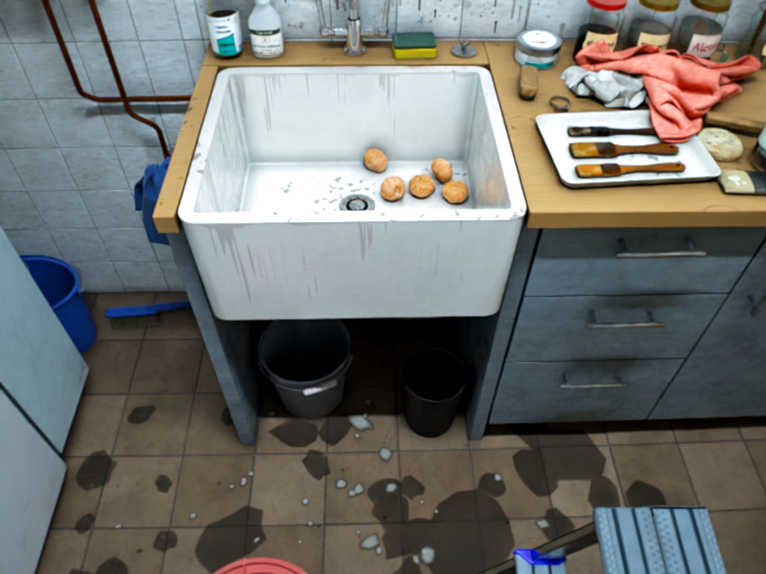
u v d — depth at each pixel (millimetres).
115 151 1656
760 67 1394
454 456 1719
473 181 1436
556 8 1397
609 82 1244
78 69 1471
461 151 1522
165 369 1894
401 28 1423
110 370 1888
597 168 1114
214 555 1534
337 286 1171
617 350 1425
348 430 1768
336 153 1515
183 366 1902
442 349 1683
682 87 1267
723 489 1661
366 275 1149
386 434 1761
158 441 1735
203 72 1341
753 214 1074
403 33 1400
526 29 1434
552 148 1170
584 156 1143
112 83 1502
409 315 1247
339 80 1369
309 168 1520
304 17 1396
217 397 1832
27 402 1458
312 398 1674
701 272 1226
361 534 1574
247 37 1427
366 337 1985
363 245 1088
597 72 1304
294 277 1147
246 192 1458
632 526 922
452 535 1575
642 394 1581
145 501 1621
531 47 1331
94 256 1956
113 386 1851
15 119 1567
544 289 1251
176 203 1059
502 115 1257
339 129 1464
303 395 1654
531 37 1361
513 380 1508
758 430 1780
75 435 1742
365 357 1934
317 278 1151
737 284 1259
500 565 1195
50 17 1315
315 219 1042
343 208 1423
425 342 1975
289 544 1555
